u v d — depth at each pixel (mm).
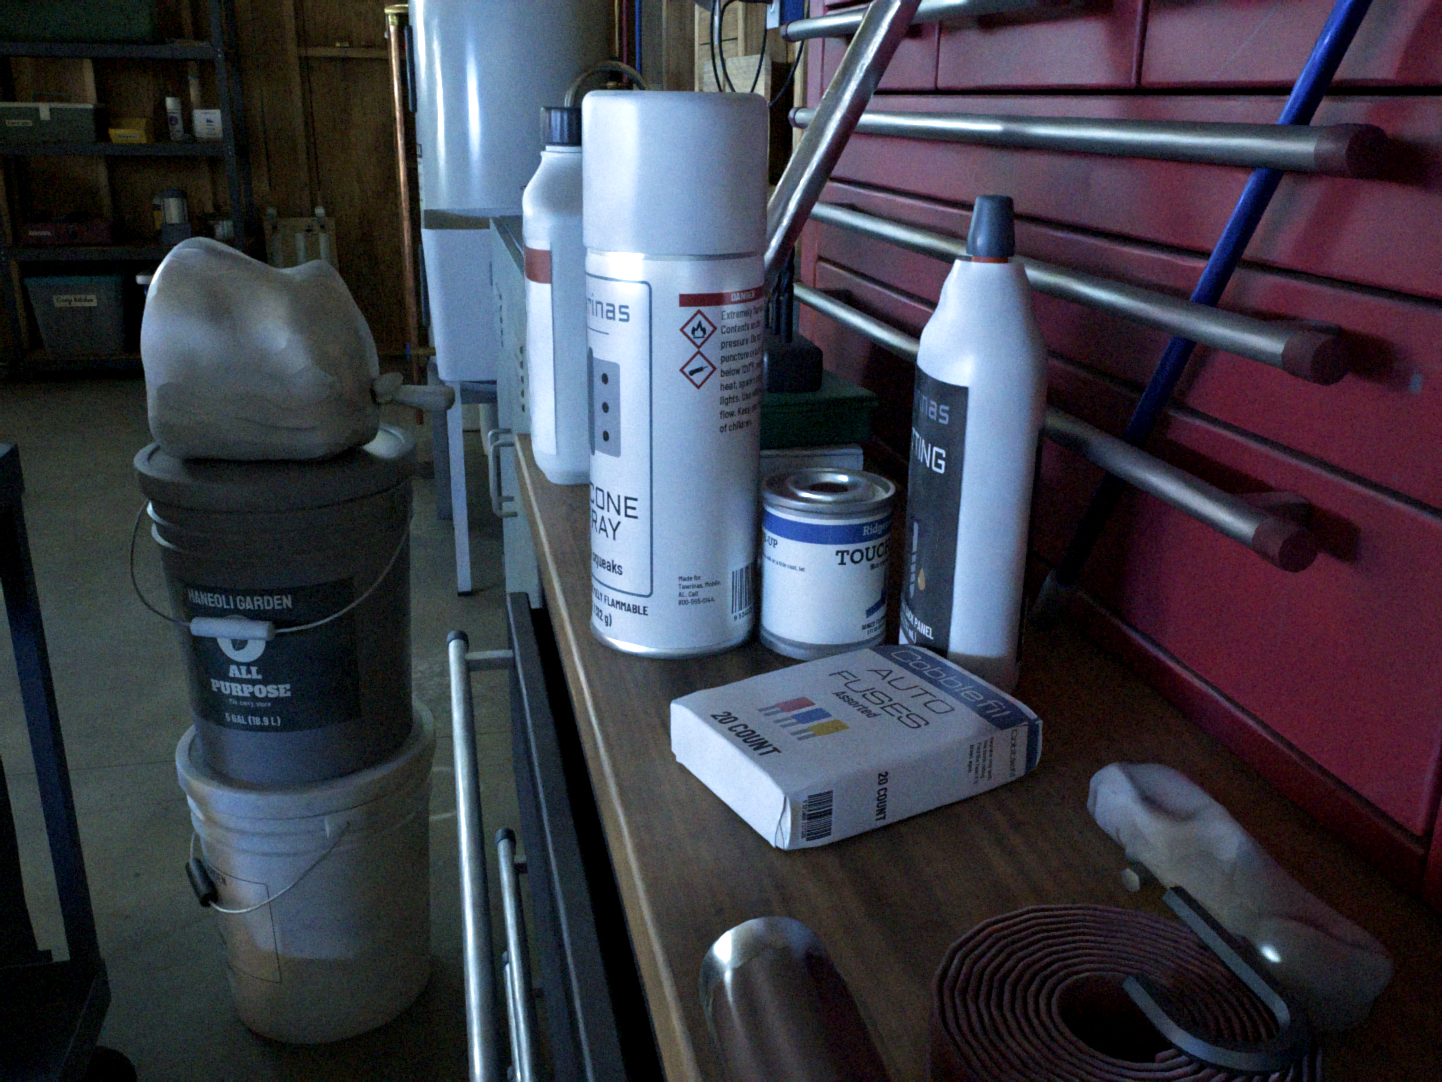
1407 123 322
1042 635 502
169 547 1416
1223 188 398
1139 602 461
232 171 5107
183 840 2057
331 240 5672
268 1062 1590
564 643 514
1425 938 322
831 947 315
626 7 3284
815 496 462
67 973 1482
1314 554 337
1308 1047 243
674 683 456
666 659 475
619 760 402
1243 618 401
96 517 3604
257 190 5641
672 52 3121
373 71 5588
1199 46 406
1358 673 351
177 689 2576
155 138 5487
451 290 2836
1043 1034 250
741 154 425
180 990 1714
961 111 588
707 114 414
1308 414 365
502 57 3283
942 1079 250
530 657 690
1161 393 415
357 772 1535
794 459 607
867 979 304
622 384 446
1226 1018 255
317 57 5522
